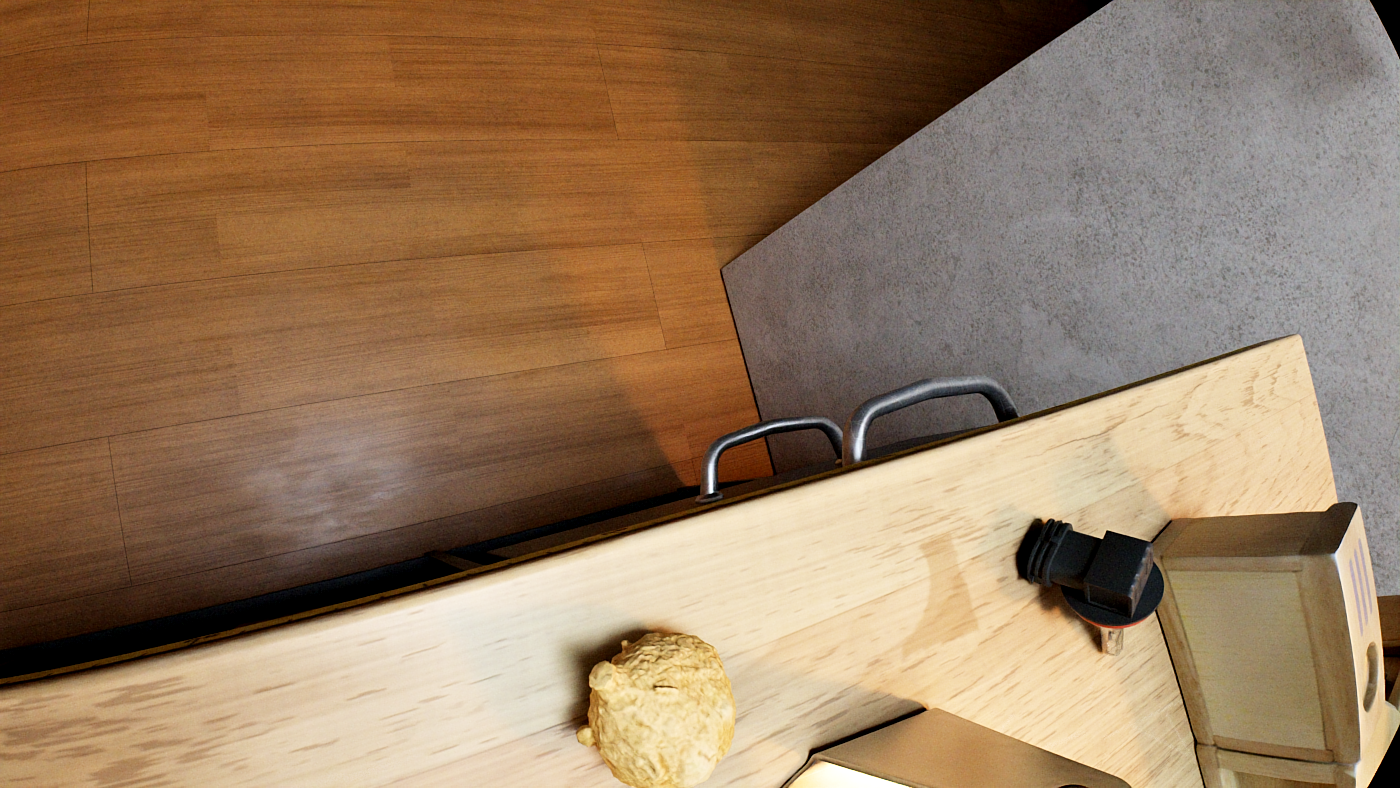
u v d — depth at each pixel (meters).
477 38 1.109
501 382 1.026
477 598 0.151
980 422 0.796
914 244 0.830
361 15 1.030
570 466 1.048
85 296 0.805
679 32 1.293
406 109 1.036
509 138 1.102
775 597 0.183
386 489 0.930
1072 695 0.227
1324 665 0.202
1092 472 0.252
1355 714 0.193
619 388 1.106
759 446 1.201
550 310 1.080
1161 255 0.578
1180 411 0.289
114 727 0.116
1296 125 0.458
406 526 0.933
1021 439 0.237
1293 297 0.488
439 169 1.043
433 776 0.140
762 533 0.185
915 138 0.795
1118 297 0.622
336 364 0.931
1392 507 0.440
